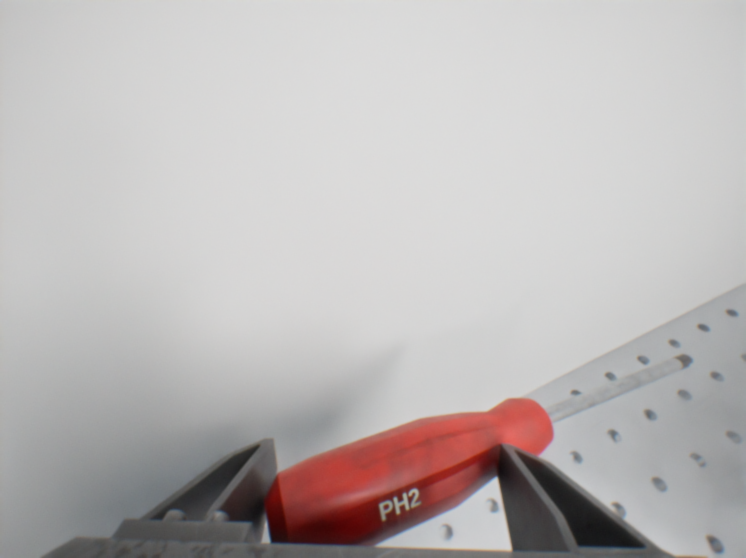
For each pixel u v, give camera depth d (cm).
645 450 35.6
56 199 11.0
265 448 11.5
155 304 14.7
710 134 23.0
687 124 21.4
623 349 43.6
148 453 20.5
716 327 44.3
